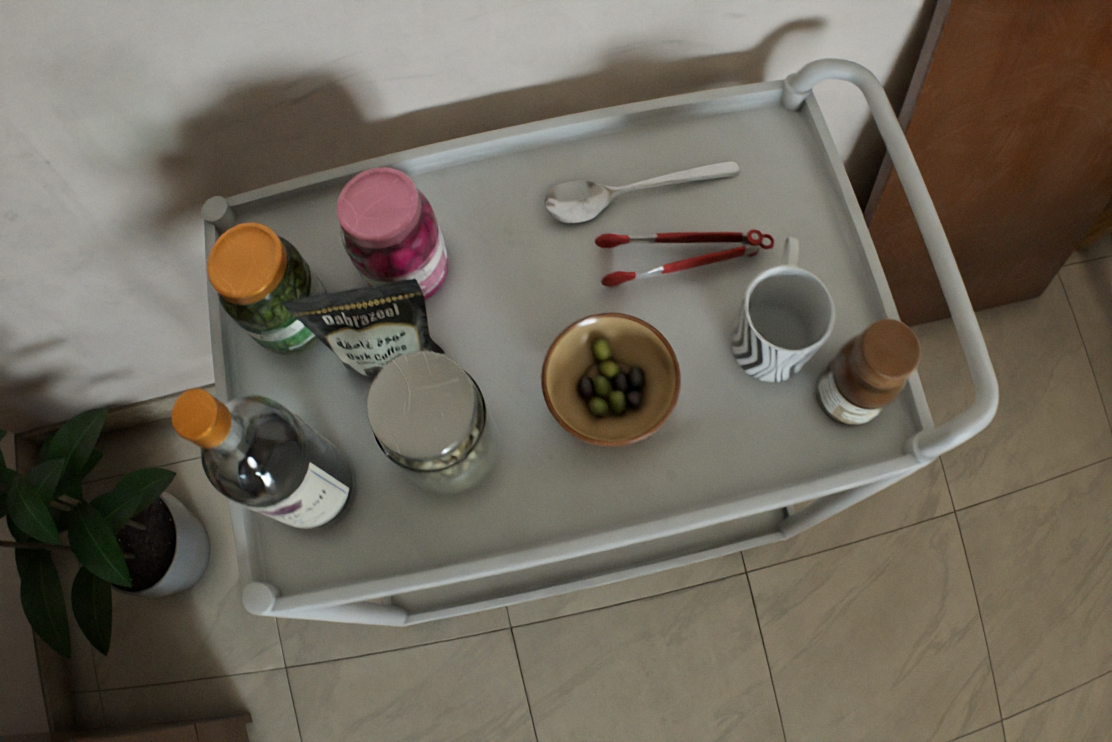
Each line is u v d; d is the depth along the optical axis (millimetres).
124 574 1082
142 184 864
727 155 870
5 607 1279
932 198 1155
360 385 812
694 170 855
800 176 862
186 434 522
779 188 859
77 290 1034
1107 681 1354
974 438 1497
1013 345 1545
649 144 875
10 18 569
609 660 1412
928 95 940
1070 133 1058
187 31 669
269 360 821
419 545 769
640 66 892
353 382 813
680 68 909
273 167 911
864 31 892
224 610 1445
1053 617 1397
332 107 838
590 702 1393
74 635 1431
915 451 750
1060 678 1363
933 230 769
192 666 1417
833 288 827
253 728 1386
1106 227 1470
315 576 763
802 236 843
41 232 882
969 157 1075
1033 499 1461
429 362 657
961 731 1349
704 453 786
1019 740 1336
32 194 809
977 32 846
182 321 1209
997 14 821
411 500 781
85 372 1283
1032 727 1341
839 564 1444
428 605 1322
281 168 917
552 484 782
